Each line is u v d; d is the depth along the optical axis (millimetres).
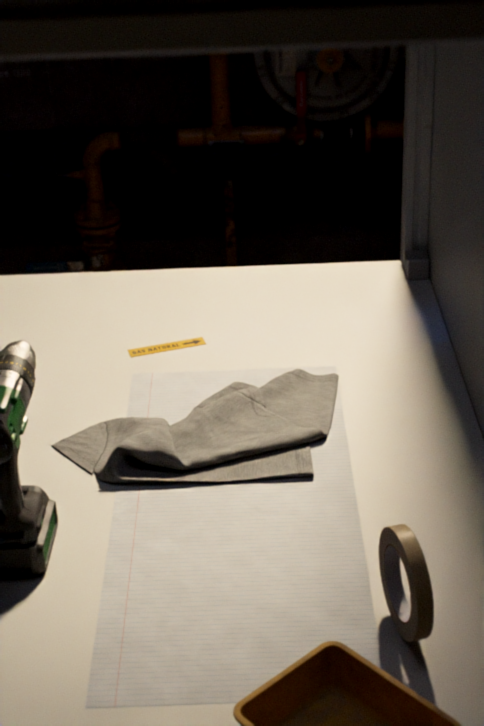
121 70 3204
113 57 3186
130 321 1881
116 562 1363
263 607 1288
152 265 3479
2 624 1280
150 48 416
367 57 2938
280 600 1297
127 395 1685
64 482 1505
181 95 3239
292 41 416
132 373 1738
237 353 1779
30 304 1946
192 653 1231
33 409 1661
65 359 1782
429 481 1479
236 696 1176
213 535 1400
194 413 1596
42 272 3175
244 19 412
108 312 1911
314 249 3465
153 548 1383
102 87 3225
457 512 1422
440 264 1862
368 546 1373
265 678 1196
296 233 3460
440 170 1828
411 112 1877
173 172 3118
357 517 1420
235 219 3553
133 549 1383
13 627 1275
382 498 1452
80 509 1454
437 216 1874
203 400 1660
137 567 1354
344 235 3445
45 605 1304
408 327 1831
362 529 1400
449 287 1784
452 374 1703
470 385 1640
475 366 1597
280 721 1138
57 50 416
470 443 1549
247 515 1431
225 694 1179
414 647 1227
